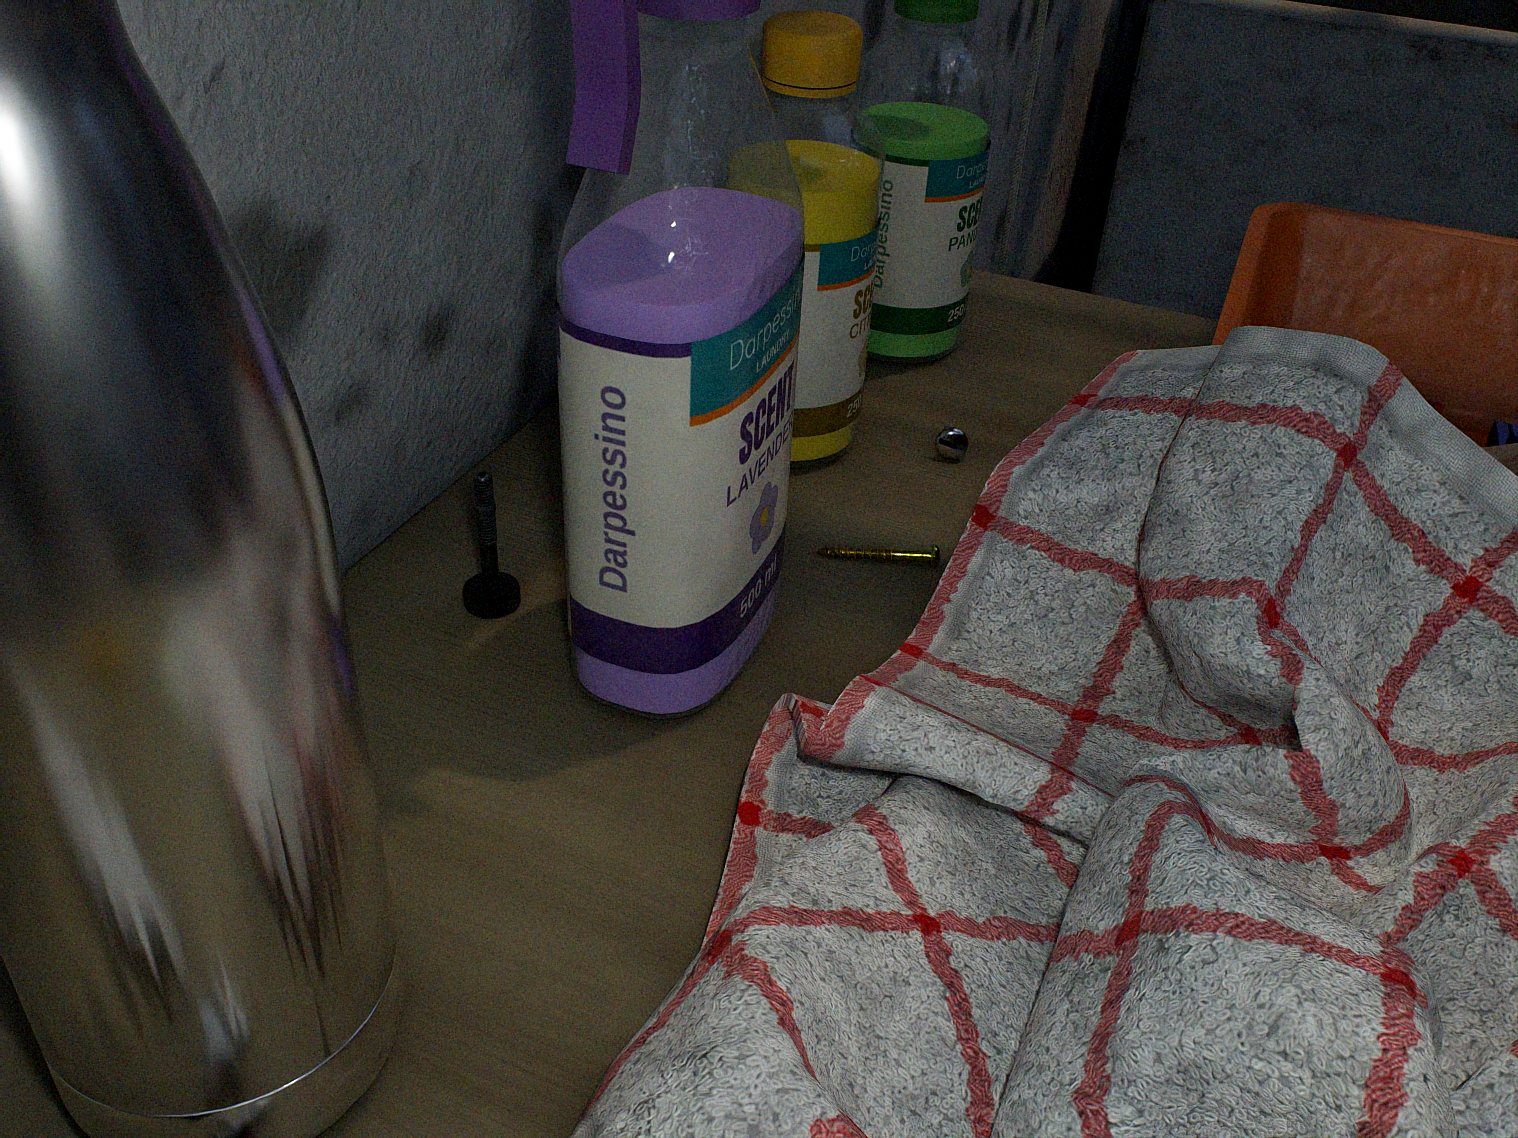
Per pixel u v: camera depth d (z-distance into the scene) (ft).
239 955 0.775
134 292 0.588
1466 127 3.993
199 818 0.710
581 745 1.249
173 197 0.604
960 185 1.748
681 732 1.269
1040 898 1.099
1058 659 1.339
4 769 0.668
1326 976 0.810
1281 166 4.253
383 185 1.382
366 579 1.438
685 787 1.212
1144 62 4.269
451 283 1.539
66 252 0.566
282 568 0.687
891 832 1.072
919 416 1.774
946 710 1.198
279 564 0.684
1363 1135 0.753
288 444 0.685
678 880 1.125
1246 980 0.819
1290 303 1.809
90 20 0.561
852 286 1.531
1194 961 0.844
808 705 1.182
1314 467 1.158
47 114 0.552
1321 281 1.783
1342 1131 0.765
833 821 1.162
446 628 1.378
